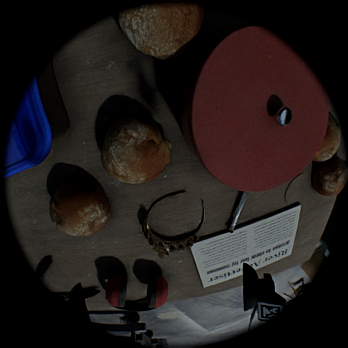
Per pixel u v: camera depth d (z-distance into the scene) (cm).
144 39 15.5
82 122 21.6
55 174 23.9
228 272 39.8
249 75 14.1
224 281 42.8
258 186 19.6
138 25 14.3
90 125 21.9
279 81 14.6
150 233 30.6
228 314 220.0
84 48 17.7
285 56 13.6
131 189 26.9
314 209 36.5
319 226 40.2
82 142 22.7
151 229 31.0
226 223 33.2
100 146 23.3
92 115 21.4
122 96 21.0
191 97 14.9
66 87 19.3
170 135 24.2
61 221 21.0
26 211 25.7
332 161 27.2
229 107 15.1
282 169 19.1
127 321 188.6
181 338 249.0
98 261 32.9
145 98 21.6
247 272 11.3
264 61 13.7
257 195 31.4
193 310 193.6
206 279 39.6
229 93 14.6
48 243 29.3
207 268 37.6
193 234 32.7
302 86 15.0
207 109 15.0
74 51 17.6
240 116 15.6
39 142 13.5
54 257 31.1
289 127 16.8
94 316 176.7
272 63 13.8
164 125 23.4
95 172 24.8
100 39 17.6
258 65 13.8
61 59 17.7
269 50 13.3
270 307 8.1
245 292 10.3
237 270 40.1
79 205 21.2
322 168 28.6
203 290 43.3
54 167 23.5
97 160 24.1
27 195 24.6
